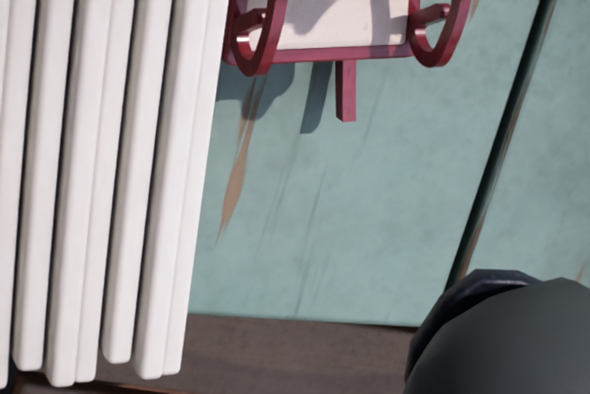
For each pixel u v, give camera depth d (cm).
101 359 69.4
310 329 74.3
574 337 9.9
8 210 19.0
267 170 34.5
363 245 36.7
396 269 37.6
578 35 37.0
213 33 19.2
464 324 10.4
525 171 38.1
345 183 35.7
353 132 35.2
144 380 71.0
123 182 19.5
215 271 35.1
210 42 19.2
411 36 30.5
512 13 35.7
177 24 18.6
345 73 33.3
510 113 37.3
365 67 34.5
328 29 29.7
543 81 37.1
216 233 34.7
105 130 19.1
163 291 20.1
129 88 19.1
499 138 37.6
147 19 18.5
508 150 37.6
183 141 19.2
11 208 19.0
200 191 20.2
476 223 38.3
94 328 20.3
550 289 10.4
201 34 18.7
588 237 40.2
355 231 36.4
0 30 17.4
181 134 19.2
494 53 36.0
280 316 36.6
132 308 20.2
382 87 35.0
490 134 37.0
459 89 36.0
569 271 40.4
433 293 38.5
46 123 18.5
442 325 11.3
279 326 73.3
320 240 36.1
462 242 38.7
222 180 34.1
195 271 34.9
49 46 18.1
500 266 39.1
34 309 19.5
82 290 19.6
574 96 37.8
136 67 18.8
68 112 18.6
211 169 33.8
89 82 18.3
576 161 38.8
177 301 20.8
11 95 18.3
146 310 20.2
